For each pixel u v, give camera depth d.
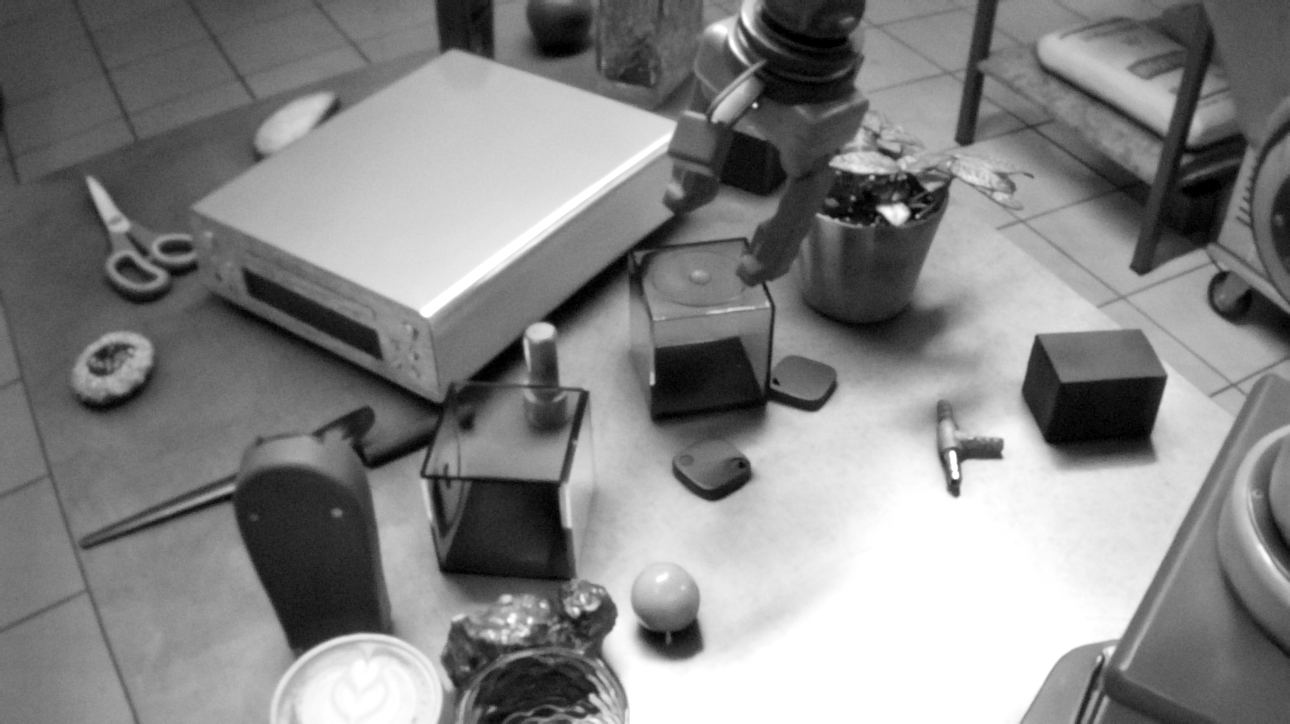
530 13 1.088
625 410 0.811
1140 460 0.841
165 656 0.640
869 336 0.890
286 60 2.829
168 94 2.690
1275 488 0.459
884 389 0.854
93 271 0.847
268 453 0.556
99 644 1.672
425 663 0.580
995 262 0.969
